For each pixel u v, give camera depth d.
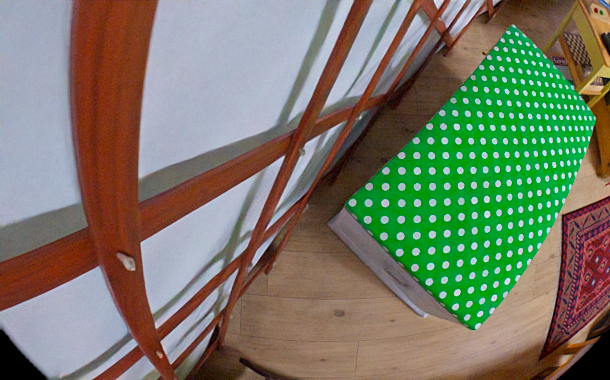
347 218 0.851
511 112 0.812
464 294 0.582
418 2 0.629
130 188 0.160
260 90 0.379
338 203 1.203
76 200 0.181
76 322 0.185
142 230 0.211
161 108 0.243
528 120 0.797
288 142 0.455
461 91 0.851
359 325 0.953
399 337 0.910
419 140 0.787
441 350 0.848
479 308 0.554
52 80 0.138
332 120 0.632
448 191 0.716
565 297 0.820
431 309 0.773
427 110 1.383
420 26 1.063
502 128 0.789
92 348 0.210
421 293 0.730
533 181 0.706
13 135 0.117
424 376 0.784
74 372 0.147
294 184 0.889
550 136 0.765
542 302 0.859
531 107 0.817
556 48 1.556
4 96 0.106
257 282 1.052
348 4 0.464
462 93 0.848
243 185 0.486
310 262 1.092
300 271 1.074
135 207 0.171
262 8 0.305
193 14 0.227
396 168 0.754
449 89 1.431
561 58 1.411
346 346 0.907
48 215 0.154
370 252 0.916
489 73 0.877
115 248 0.163
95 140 0.122
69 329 0.171
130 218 0.169
